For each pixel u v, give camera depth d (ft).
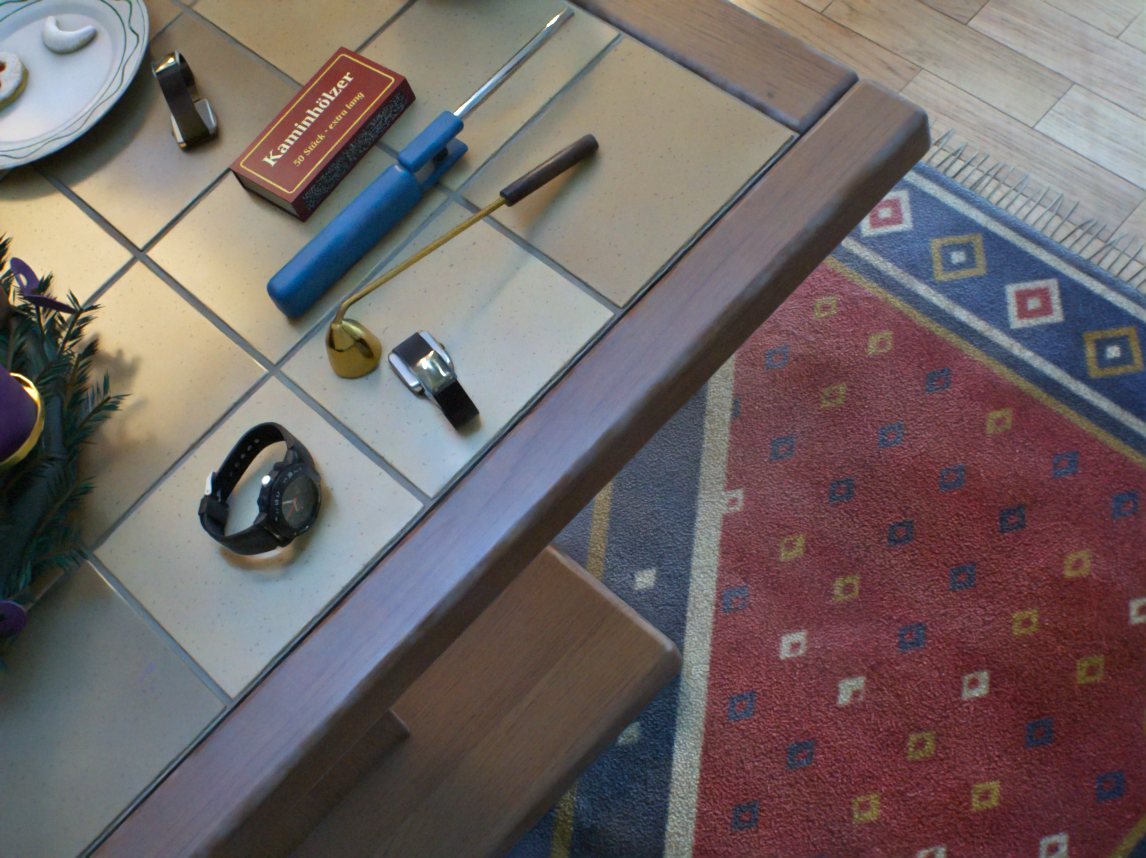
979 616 4.961
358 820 4.996
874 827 4.746
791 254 3.427
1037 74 5.844
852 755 4.862
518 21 3.913
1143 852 4.517
